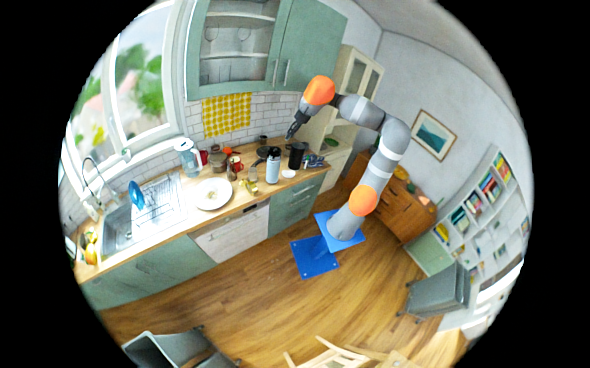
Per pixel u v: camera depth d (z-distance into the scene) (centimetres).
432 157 131.9
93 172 31.6
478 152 71.1
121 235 53.3
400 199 156.0
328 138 176.8
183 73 50.9
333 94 55.5
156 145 73.5
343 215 91.3
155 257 57.0
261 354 72.3
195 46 28.9
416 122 132.0
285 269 142.3
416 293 105.8
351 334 95.4
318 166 121.0
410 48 79.5
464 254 102.8
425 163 143.1
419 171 154.1
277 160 82.6
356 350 66.5
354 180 205.4
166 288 83.4
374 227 201.1
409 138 44.1
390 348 73.3
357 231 107.0
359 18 66.8
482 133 57.0
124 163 54.8
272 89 70.8
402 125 44.2
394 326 96.6
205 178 89.5
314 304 119.5
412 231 151.6
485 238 69.1
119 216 54.0
